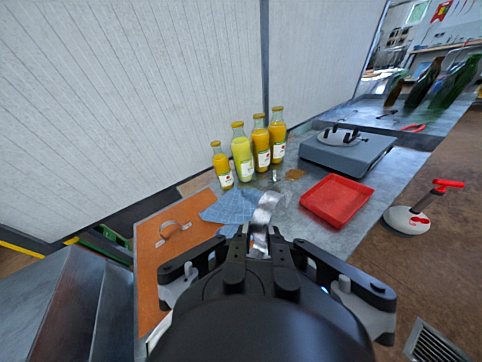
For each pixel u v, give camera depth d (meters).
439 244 1.035
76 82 0.371
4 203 0.402
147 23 0.391
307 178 0.573
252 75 0.637
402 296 0.862
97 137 0.446
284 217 0.449
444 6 3.447
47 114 0.370
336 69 0.954
